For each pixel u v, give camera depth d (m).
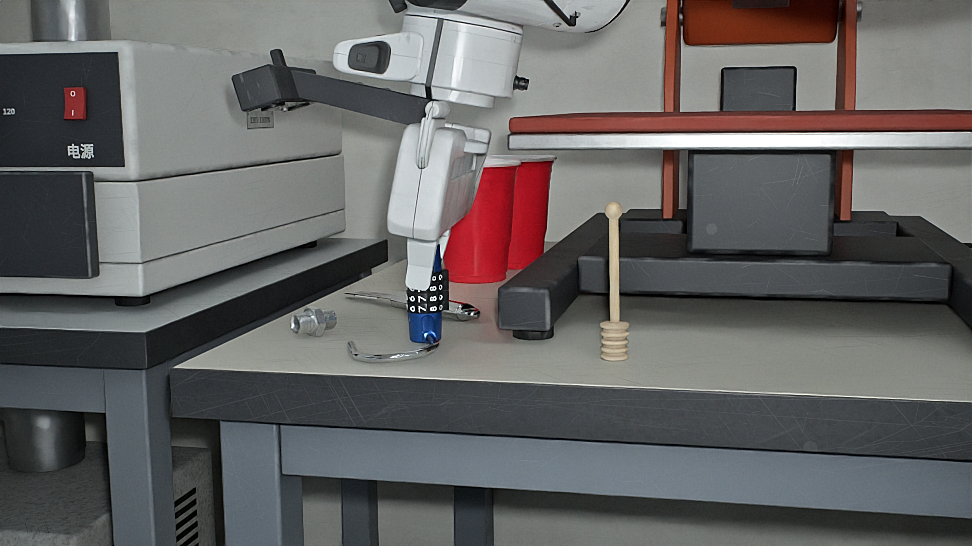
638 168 1.456
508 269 1.224
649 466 0.753
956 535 1.438
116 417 0.957
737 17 1.261
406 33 0.792
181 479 1.325
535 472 0.771
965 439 0.673
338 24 1.514
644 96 1.441
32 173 0.965
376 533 1.568
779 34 1.268
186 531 1.338
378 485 1.601
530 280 0.858
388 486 1.598
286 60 1.275
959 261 0.934
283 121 1.269
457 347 0.835
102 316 0.975
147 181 0.983
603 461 0.759
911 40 1.362
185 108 1.045
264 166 1.222
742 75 1.221
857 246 0.998
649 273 0.946
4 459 1.360
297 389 0.763
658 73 1.433
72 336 0.920
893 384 0.713
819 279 0.916
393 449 0.791
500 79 0.801
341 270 1.349
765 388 0.707
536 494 1.552
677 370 0.756
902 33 1.363
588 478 0.763
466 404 0.738
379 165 1.531
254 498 0.816
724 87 1.227
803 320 0.924
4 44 0.976
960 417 0.672
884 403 0.680
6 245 0.980
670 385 0.717
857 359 0.783
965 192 1.375
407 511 1.598
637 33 1.431
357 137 1.532
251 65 1.183
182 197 1.044
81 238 0.963
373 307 1.005
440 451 0.784
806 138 0.807
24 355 0.933
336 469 0.803
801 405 0.691
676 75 1.260
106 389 0.955
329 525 1.627
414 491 1.591
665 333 0.878
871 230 1.209
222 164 1.123
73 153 0.971
